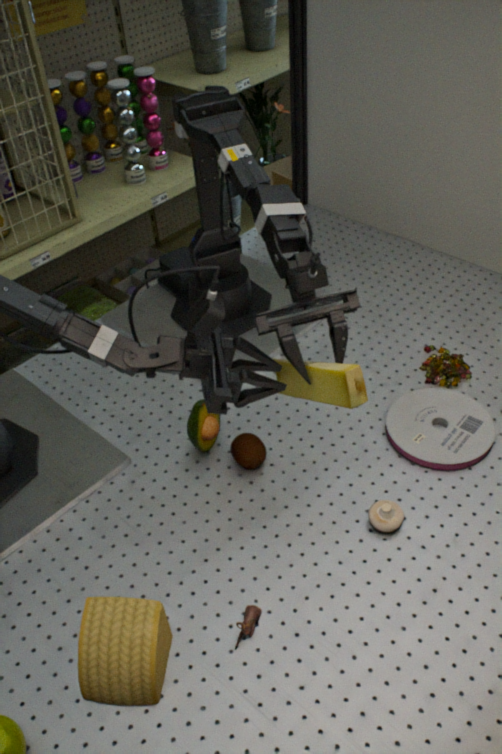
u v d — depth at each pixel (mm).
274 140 3122
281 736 815
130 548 1028
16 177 2230
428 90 1396
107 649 832
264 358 971
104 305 2359
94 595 972
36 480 1123
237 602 950
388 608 929
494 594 935
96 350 880
